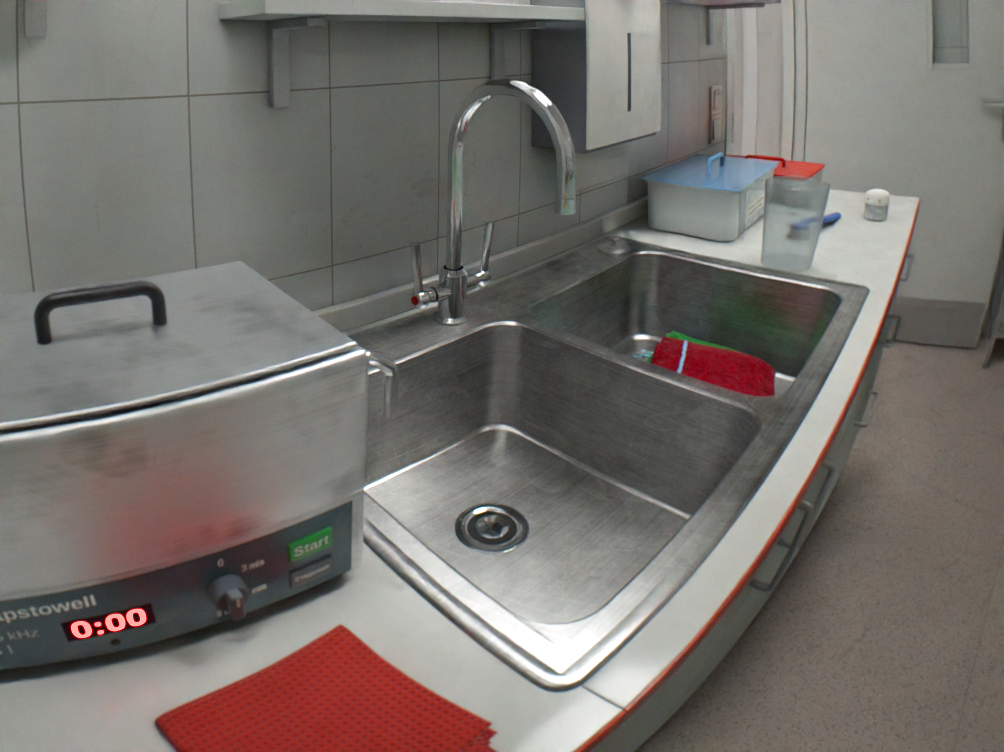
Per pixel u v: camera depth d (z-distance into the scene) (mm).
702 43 1430
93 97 640
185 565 276
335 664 254
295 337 356
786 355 728
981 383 986
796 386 478
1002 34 1281
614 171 1052
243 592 279
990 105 1325
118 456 262
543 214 1042
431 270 894
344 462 336
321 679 241
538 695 208
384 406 510
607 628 252
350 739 189
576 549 488
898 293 1592
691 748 367
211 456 290
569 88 948
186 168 695
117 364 313
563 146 644
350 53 819
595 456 628
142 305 400
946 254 1429
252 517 301
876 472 938
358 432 342
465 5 755
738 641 621
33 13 595
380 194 843
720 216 989
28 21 592
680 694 388
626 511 532
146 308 395
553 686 211
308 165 782
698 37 1415
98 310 386
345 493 336
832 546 764
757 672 497
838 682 312
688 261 926
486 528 547
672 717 483
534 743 167
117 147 652
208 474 288
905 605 390
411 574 341
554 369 712
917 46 1622
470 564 494
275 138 757
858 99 1841
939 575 390
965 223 1373
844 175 1875
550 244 1029
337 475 333
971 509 507
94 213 635
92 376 296
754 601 491
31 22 593
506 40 987
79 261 623
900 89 1684
